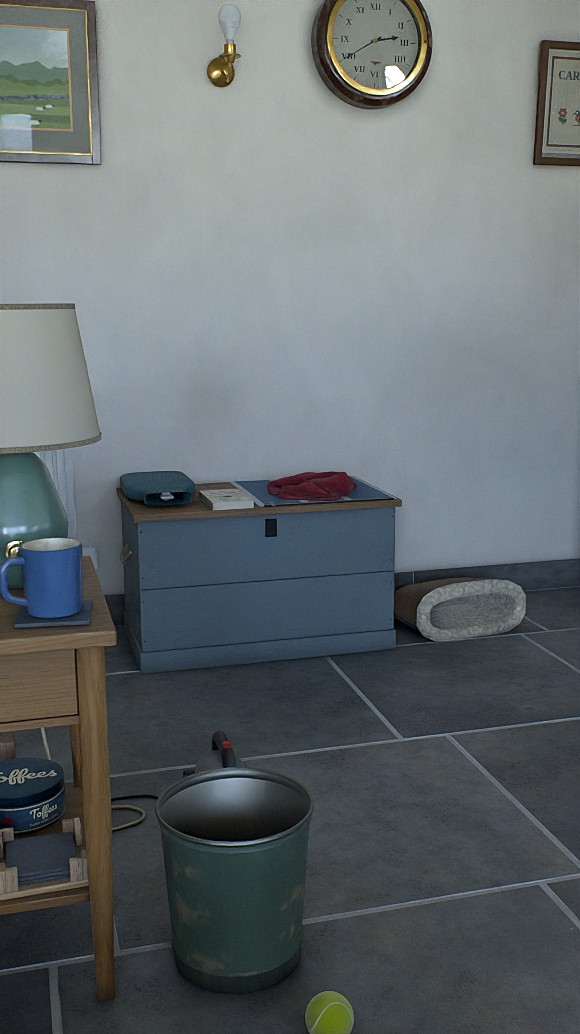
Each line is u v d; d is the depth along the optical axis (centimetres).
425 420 330.1
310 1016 136.2
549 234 328.6
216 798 162.5
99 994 146.0
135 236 294.7
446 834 191.7
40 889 143.7
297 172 303.3
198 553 272.5
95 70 280.5
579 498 351.1
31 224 286.6
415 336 323.4
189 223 298.0
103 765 138.6
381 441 327.5
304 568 281.5
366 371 321.5
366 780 213.4
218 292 304.2
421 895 172.1
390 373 323.7
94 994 147.8
